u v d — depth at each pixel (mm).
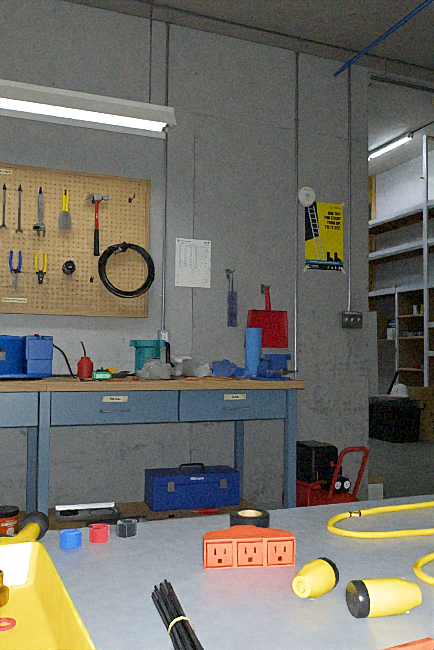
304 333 3747
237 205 3609
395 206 12222
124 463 3302
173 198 3461
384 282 12496
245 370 3129
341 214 3876
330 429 3791
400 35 3593
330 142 3868
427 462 5775
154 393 2678
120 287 3303
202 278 3507
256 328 3225
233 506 3208
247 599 683
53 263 3175
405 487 4663
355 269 3903
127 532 912
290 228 3737
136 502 3270
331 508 1096
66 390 2471
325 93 3867
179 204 3473
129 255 3328
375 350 9228
